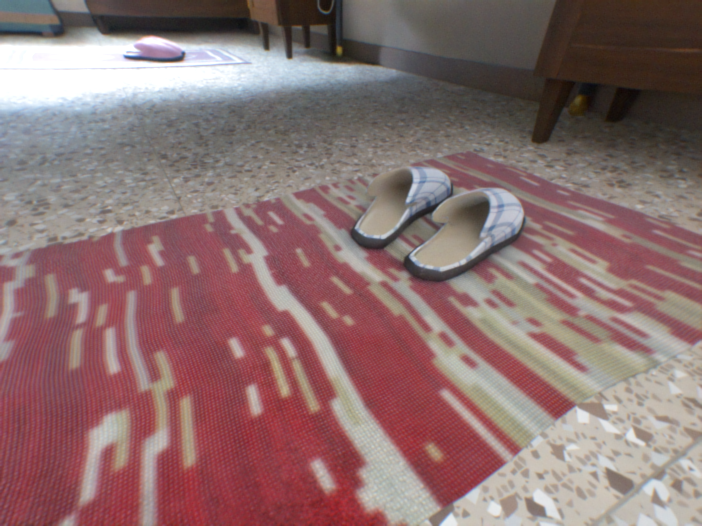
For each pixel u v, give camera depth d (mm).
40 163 819
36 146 898
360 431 321
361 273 500
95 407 347
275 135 1005
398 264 516
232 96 1354
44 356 395
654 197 676
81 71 1605
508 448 313
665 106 971
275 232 589
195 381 364
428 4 1517
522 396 350
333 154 888
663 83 665
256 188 734
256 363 380
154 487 292
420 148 915
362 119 1126
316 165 832
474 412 336
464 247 516
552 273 497
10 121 1039
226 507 279
